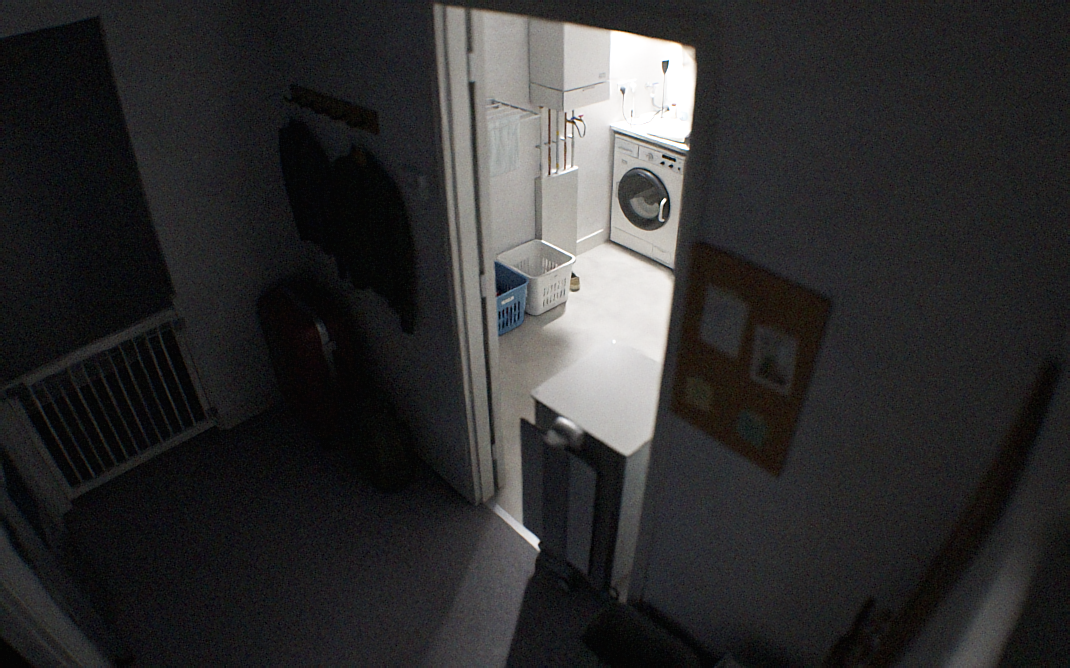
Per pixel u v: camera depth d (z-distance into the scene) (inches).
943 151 37.89
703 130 51.24
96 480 115.46
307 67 98.52
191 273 114.08
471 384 102.28
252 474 123.32
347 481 122.56
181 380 146.35
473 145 84.78
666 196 173.06
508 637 96.81
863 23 38.15
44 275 127.60
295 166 110.74
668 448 71.17
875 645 59.18
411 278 96.88
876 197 43.02
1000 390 40.91
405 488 120.48
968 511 32.74
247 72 105.00
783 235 50.32
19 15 76.03
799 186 47.42
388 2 75.60
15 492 72.89
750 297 54.59
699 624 81.30
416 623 98.58
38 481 106.09
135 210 137.64
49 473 107.44
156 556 106.16
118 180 131.76
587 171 178.64
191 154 104.55
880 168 41.87
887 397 48.68
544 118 159.10
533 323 163.94
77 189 125.71
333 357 118.56
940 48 35.10
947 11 33.72
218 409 130.24
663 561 81.48
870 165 42.35
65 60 112.46
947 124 36.92
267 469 124.52
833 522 57.86
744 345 57.21
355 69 87.79
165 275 149.82
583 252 192.10
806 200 47.47
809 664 68.01
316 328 113.91
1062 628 9.11
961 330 41.78
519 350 155.22
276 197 120.06
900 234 42.73
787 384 55.14
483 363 102.53
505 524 114.79
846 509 56.10
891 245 43.61
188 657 90.88
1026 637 9.06
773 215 50.26
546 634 97.22
